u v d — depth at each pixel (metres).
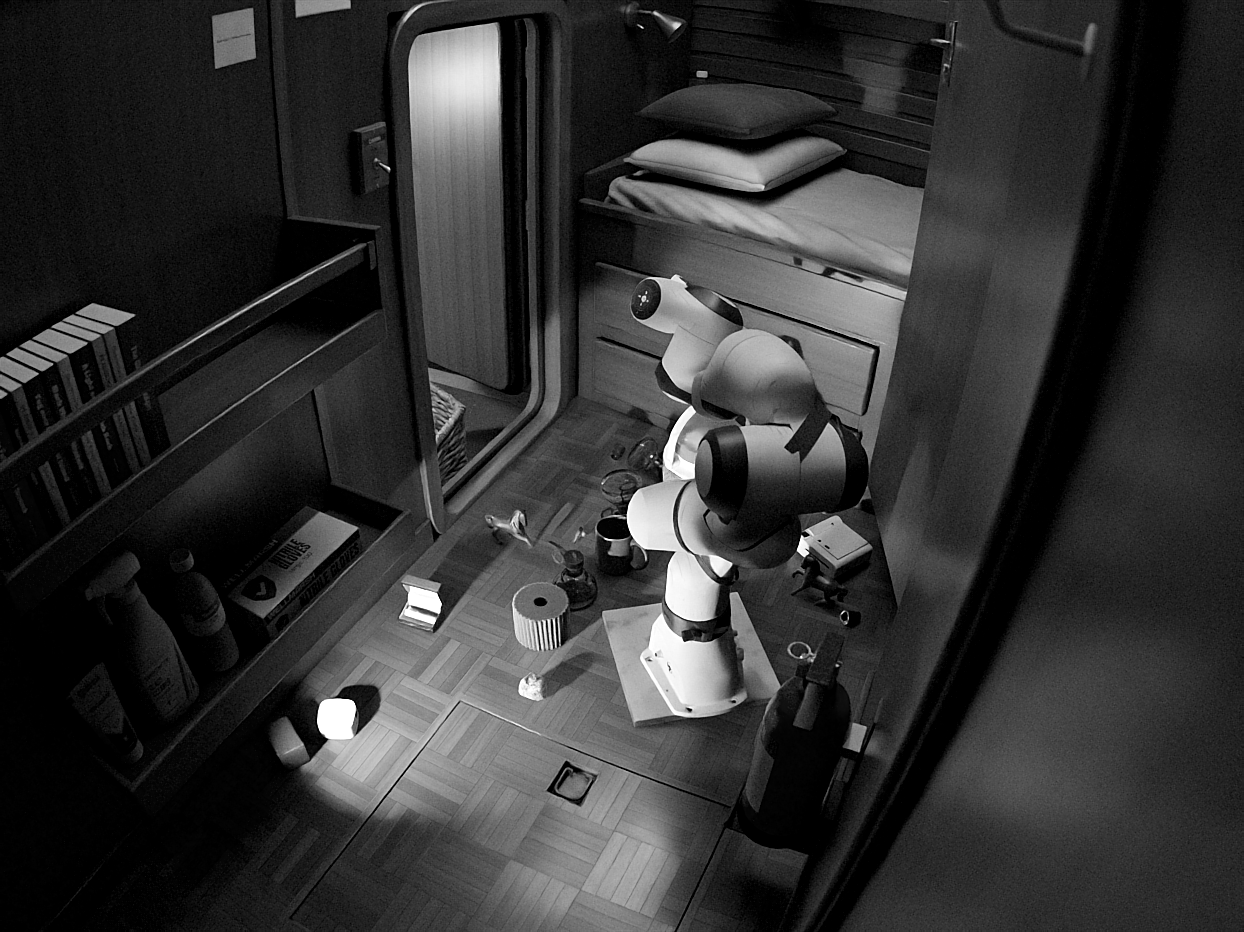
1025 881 0.154
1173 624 0.123
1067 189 0.361
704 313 1.263
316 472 1.334
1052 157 0.449
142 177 0.831
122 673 0.900
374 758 1.279
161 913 0.966
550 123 1.750
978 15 1.022
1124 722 0.133
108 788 0.976
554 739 1.340
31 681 0.824
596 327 2.123
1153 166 0.200
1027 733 0.209
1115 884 0.105
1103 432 0.220
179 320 0.965
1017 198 0.716
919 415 1.371
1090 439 0.236
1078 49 0.316
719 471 0.931
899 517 1.456
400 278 1.400
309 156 1.100
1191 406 0.141
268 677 1.053
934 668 0.362
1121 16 0.190
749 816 1.023
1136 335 0.199
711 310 1.260
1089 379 0.247
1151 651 0.131
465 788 1.246
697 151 1.866
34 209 0.695
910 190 2.081
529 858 1.146
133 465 0.811
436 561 1.699
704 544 1.156
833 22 2.033
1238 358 0.117
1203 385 0.135
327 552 1.195
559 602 1.505
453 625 1.550
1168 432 0.154
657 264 1.915
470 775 1.268
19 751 0.807
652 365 2.044
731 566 1.312
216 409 0.933
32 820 0.829
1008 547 0.294
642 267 1.945
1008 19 0.911
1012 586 0.302
